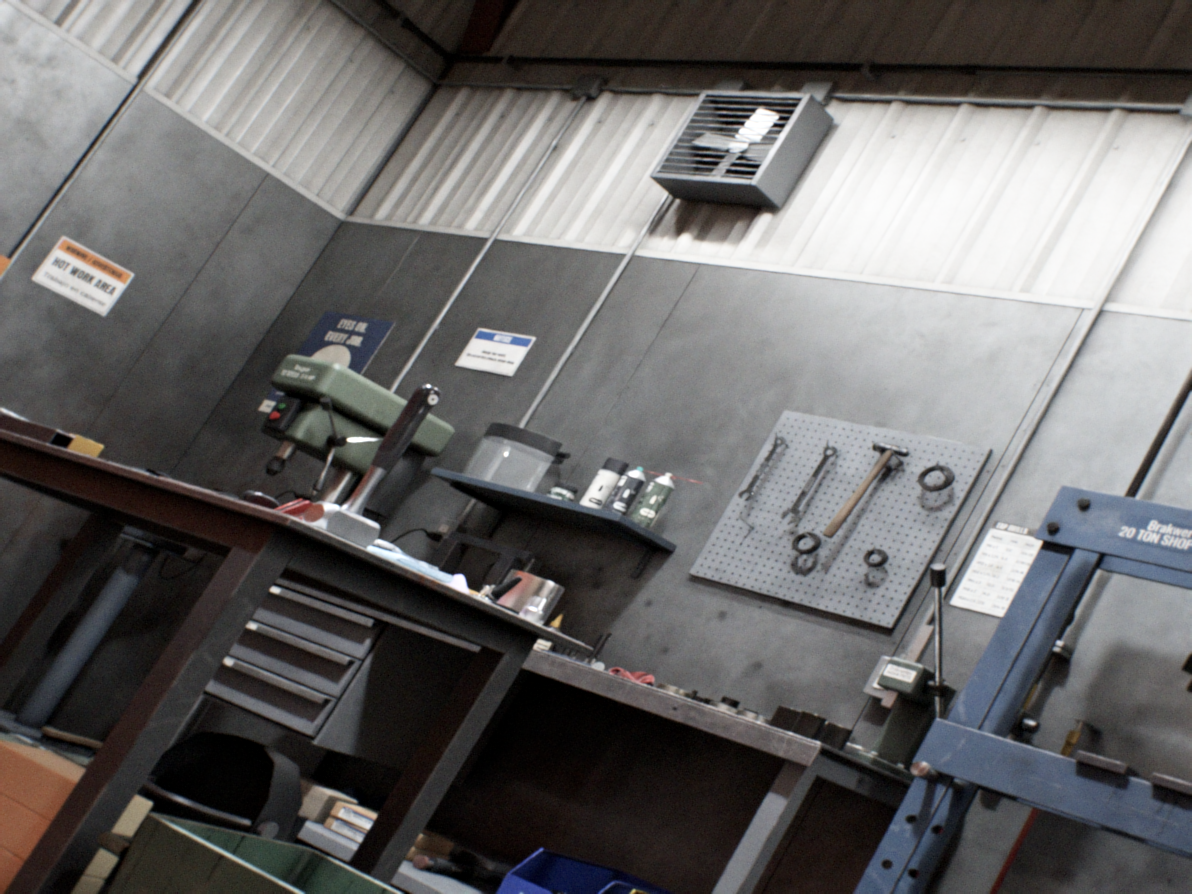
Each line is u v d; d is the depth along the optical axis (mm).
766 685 4131
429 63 6186
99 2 5180
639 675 3784
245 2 5532
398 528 5093
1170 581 3462
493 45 6159
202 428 5862
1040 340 4241
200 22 5450
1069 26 4766
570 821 4221
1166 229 4240
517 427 4674
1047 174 4530
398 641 4028
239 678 4145
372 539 2140
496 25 6135
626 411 4855
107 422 5581
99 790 1952
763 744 3249
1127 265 4234
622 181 5412
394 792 2373
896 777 3442
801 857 3844
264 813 2274
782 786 3225
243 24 5571
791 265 4842
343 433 4796
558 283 5295
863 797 3842
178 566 5539
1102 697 3672
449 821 4417
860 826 3808
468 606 2308
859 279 4652
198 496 2069
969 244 4534
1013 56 4818
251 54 5622
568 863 3651
